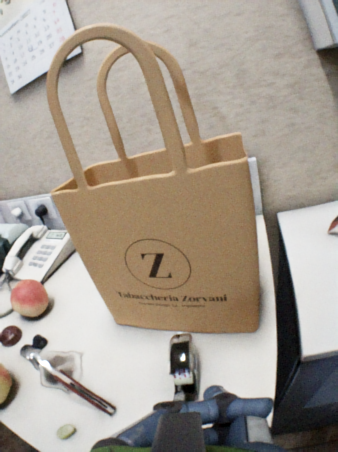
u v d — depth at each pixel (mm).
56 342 314
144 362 248
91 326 340
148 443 53
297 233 392
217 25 413
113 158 619
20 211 813
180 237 227
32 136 709
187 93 277
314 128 401
